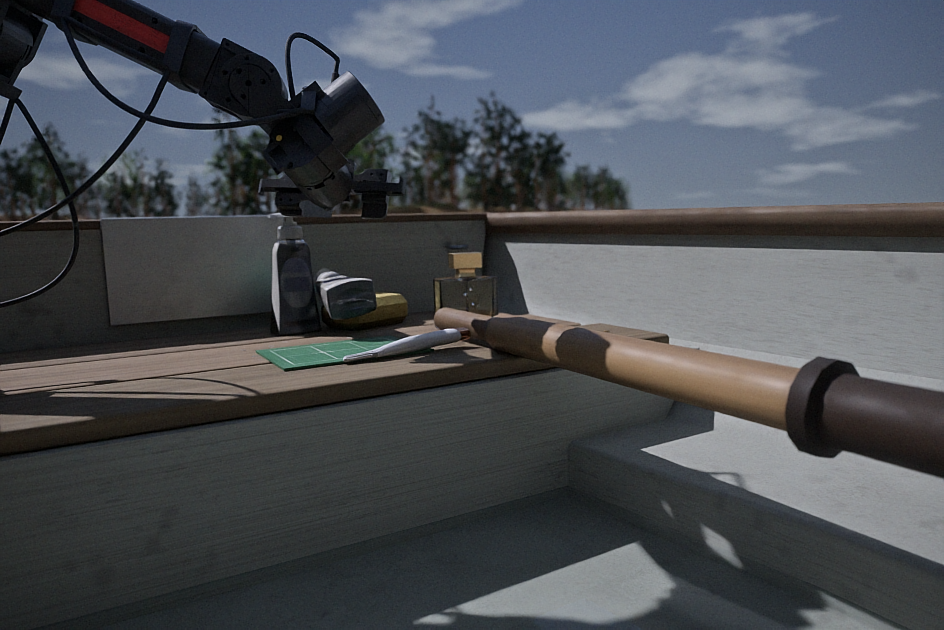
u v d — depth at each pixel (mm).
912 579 503
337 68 778
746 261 880
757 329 855
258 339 935
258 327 1072
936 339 704
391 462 688
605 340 622
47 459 533
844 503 609
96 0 621
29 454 533
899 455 390
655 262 990
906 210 723
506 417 755
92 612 560
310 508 649
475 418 735
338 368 727
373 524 685
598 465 767
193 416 596
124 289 961
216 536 606
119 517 564
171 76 637
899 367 725
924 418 377
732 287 894
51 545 540
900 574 511
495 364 753
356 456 668
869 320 758
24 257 904
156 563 582
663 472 700
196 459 591
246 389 642
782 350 825
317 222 1101
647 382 568
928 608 495
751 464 714
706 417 851
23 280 906
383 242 1166
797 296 826
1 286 894
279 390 636
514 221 1201
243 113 649
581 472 790
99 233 947
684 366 532
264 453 621
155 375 719
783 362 819
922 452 377
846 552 547
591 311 1067
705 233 914
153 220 971
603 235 1064
